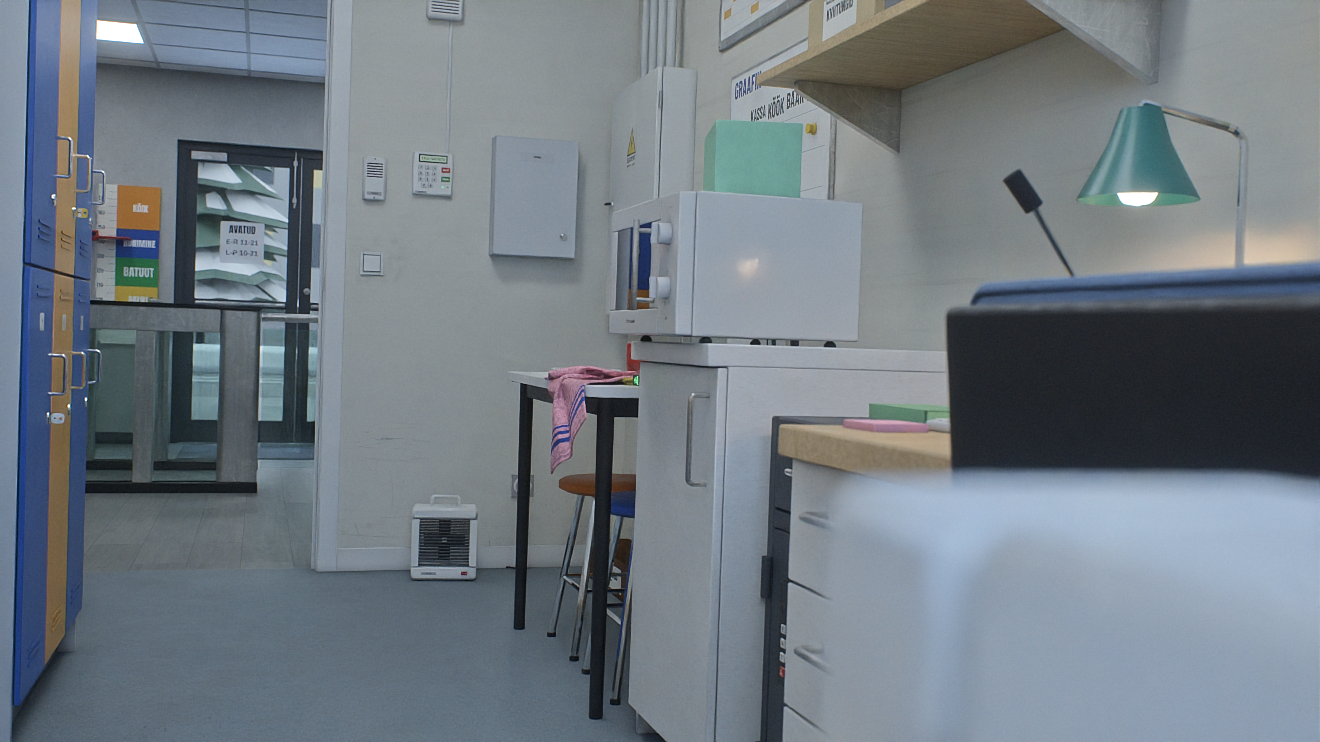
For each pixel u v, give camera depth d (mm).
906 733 182
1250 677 119
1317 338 655
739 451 2296
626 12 4765
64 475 2931
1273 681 117
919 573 179
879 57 2469
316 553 4491
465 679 3151
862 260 2940
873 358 2369
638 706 2695
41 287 2540
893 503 195
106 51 8516
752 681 2316
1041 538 159
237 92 9186
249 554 4786
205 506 6022
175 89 9063
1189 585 133
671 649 2493
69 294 2930
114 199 8947
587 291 4752
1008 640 158
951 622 174
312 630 3610
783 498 2158
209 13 7386
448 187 4566
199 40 8093
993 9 2096
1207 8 1880
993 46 2349
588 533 3418
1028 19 2151
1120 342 805
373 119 4505
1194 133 1900
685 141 4103
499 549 4678
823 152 3132
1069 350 857
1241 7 1815
